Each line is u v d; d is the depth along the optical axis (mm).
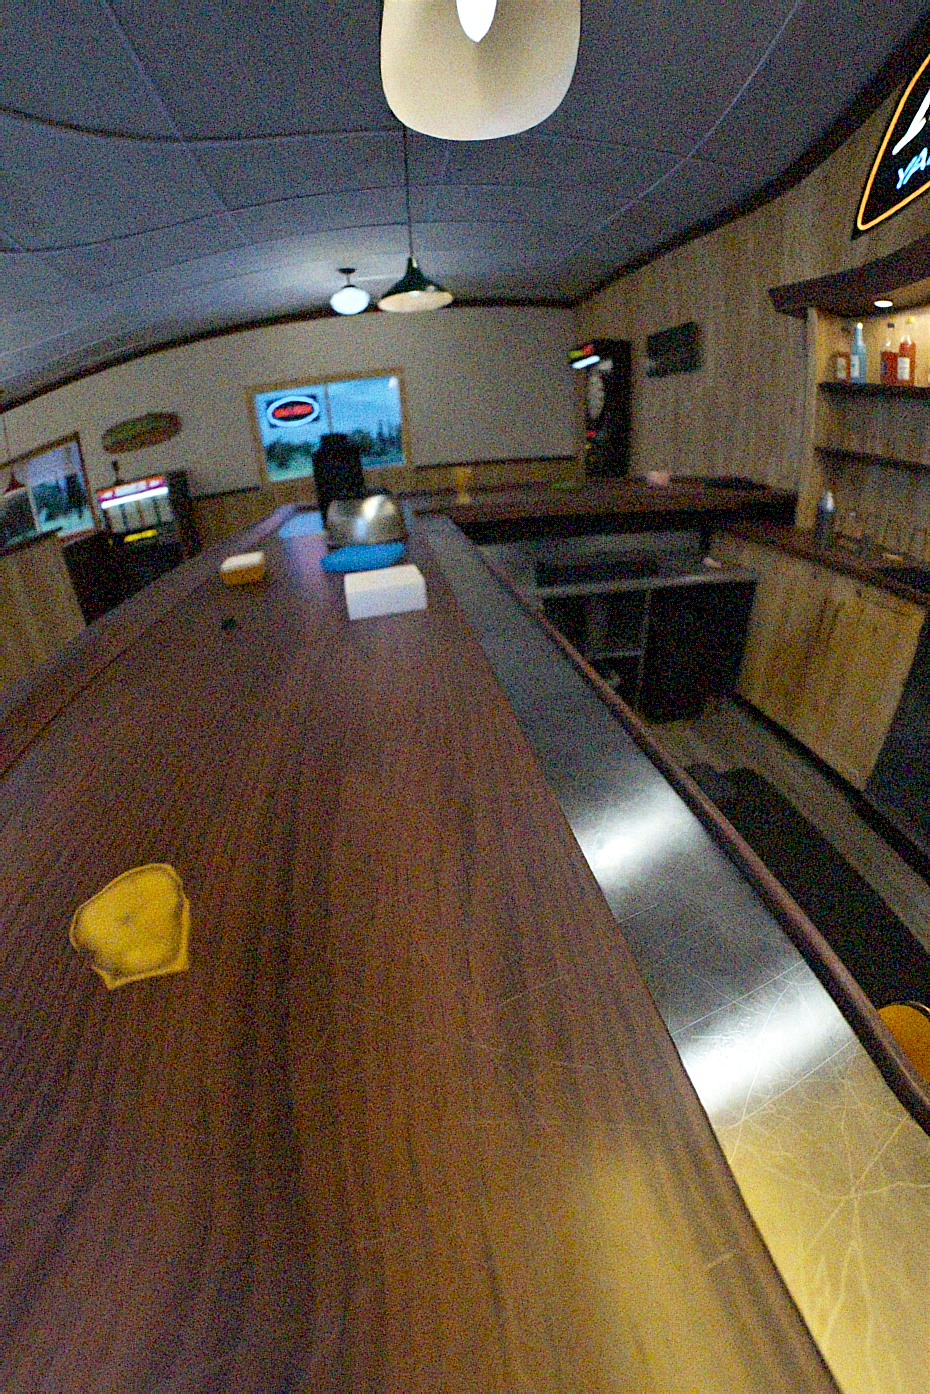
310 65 1108
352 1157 155
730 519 2395
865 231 1168
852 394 1786
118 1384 97
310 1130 164
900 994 1002
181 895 282
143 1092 167
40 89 1159
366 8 1012
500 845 311
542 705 523
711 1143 146
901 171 1059
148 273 2251
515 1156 155
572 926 253
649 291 3186
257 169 1502
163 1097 167
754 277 2108
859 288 1307
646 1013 206
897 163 1066
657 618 2325
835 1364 104
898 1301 111
